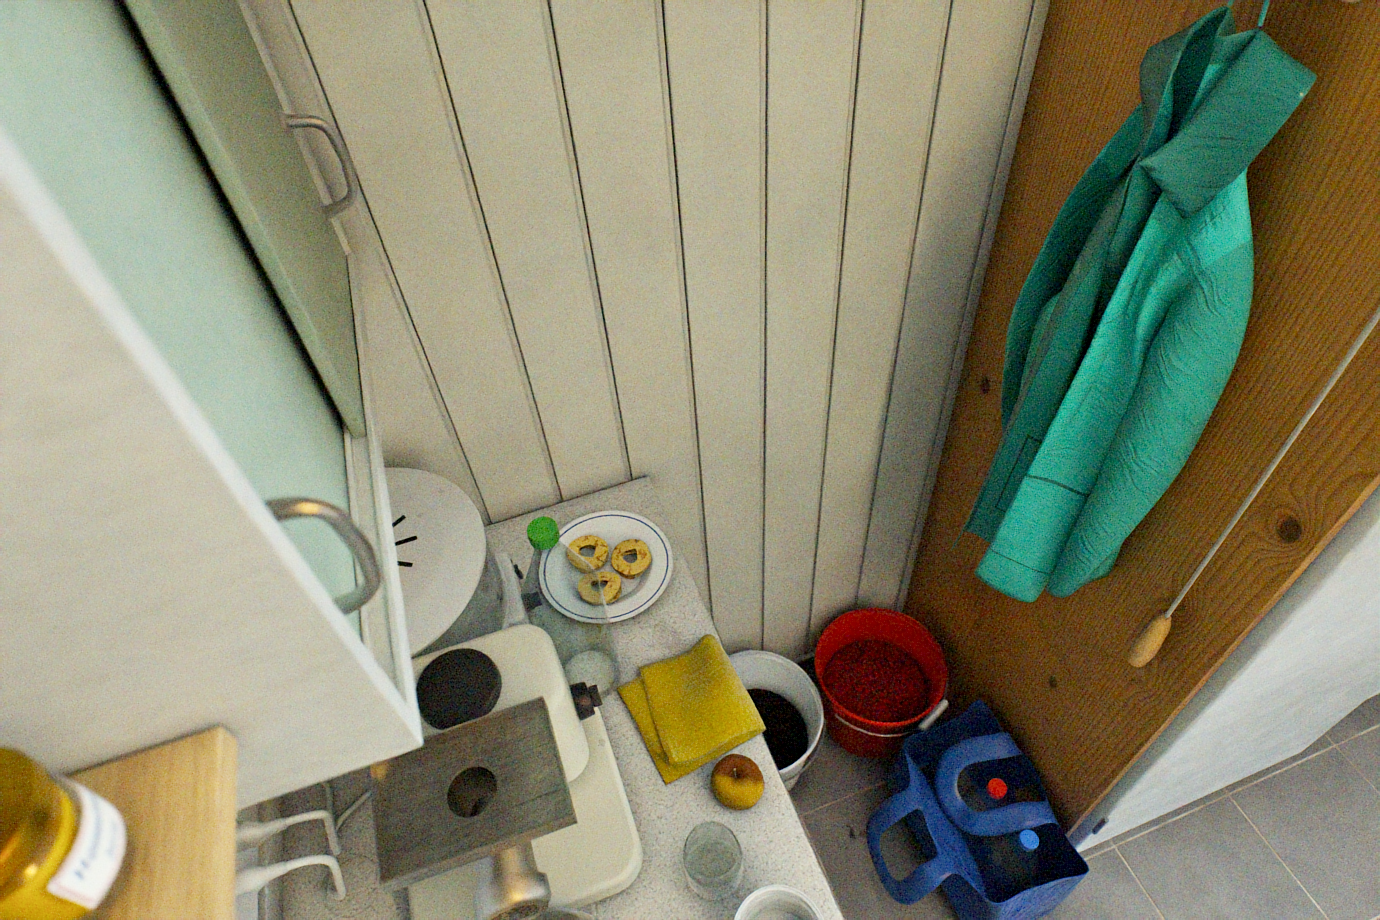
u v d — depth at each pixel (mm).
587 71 852
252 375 488
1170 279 825
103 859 360
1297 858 1653
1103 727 1310
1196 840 1694
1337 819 1695
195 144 512
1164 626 1052
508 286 1001
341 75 777
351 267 859
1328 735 1815
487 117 851
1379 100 661
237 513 337
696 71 890
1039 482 1078
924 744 1746
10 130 289
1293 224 764
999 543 1177
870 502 1615
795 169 1020
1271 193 776
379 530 610
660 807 965
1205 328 810
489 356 1064
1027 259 1155
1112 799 1391
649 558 1191
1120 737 1273
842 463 1485
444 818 717
